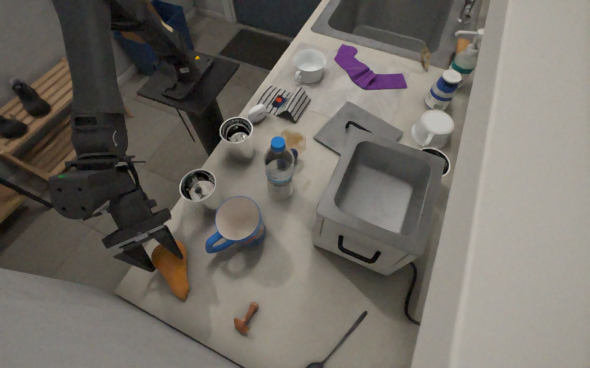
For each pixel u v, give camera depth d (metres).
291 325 0.542
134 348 0.333
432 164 0.485
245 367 0.510
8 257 1.509
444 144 0.738
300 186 0.687
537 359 0.056
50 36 1.602
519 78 0.093
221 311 0.555
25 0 1.450
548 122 0.084
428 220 0.436
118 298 0.556
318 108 0.804
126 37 1.945
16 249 1.530
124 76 2.107
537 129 0.083
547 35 0.104
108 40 0.431
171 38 0.654
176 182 1.723
